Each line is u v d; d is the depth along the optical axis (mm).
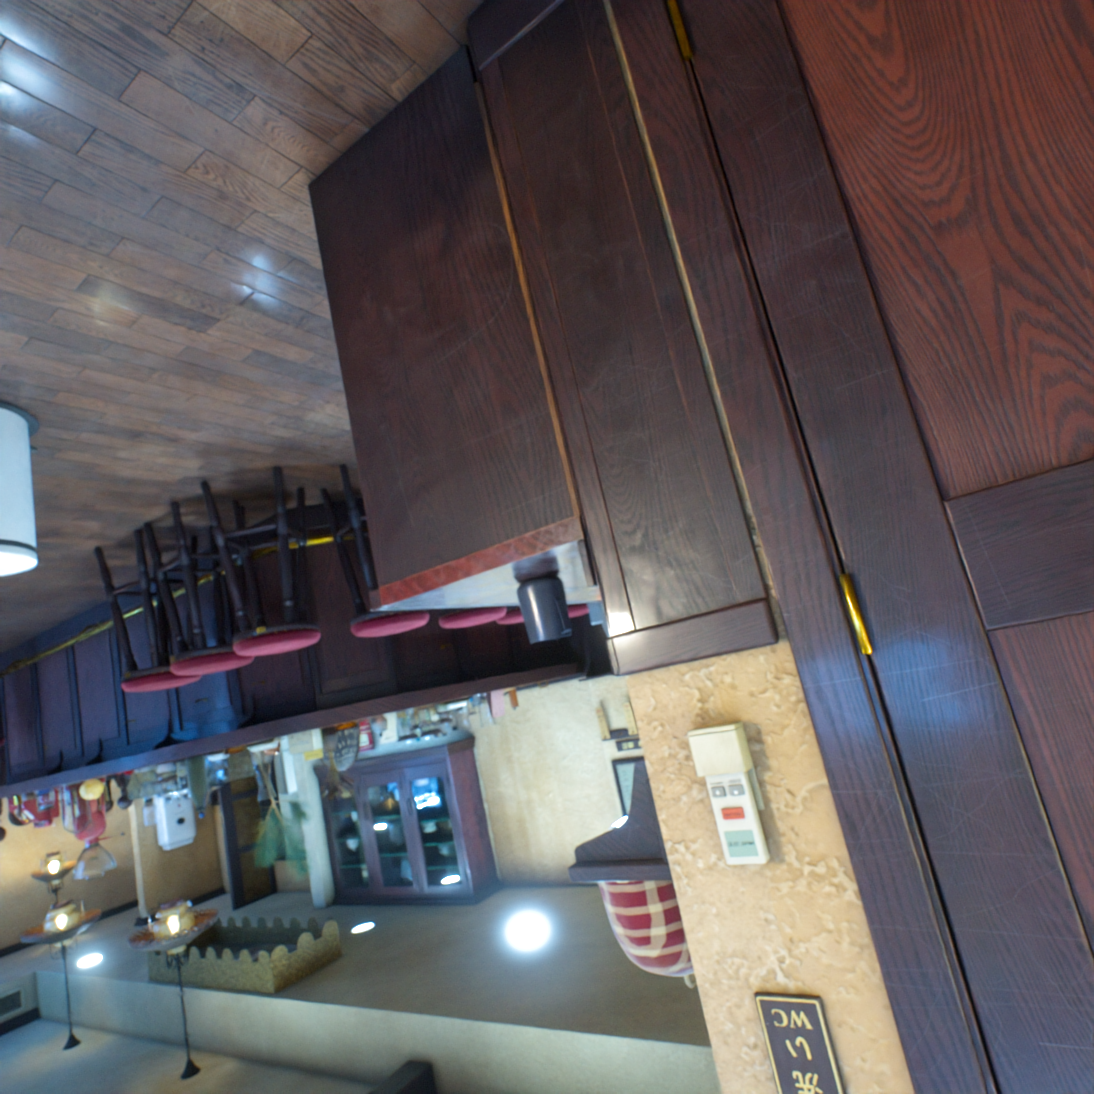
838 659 757
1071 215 670
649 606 892
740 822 800
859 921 749
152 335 1726
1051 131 681
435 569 1133
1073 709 658
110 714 4127
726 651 821
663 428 888
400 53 1128
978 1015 686
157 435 2250
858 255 768
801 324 800
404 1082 2781
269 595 3290
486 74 1068
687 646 848
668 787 878
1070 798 658
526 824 4503
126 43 1023
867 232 773
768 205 825
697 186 866
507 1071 2674
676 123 884
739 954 821
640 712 903
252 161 1276
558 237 988
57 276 1458
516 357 1057
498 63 1056
